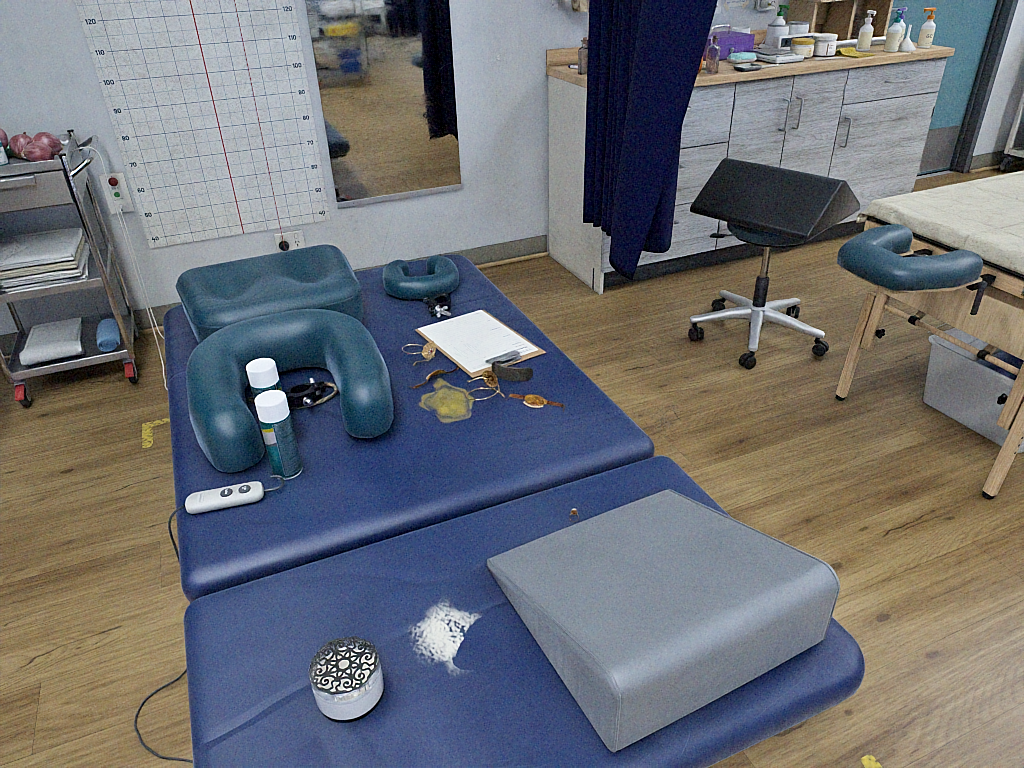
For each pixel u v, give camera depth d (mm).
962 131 4717
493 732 1053
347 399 1599
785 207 2556
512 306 2226
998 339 2031
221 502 1464
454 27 3108
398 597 1269
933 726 1554
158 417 2622
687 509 1355
